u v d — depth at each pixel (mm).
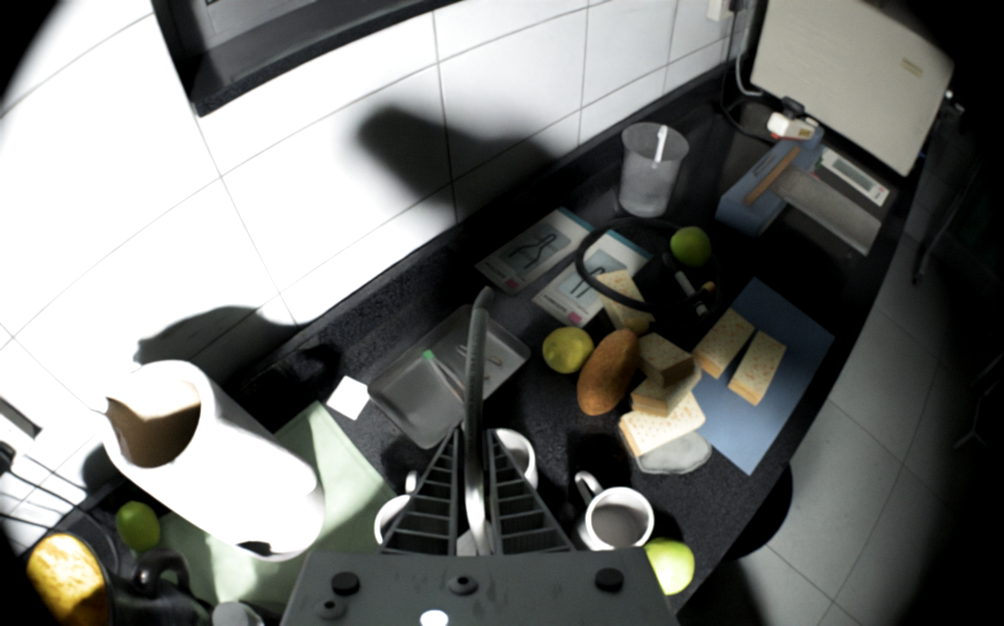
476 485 204
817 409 660
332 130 558
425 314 793
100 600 386
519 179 879
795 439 636
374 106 578
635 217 882
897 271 1905
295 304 681
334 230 655
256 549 515
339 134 568
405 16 501
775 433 643
